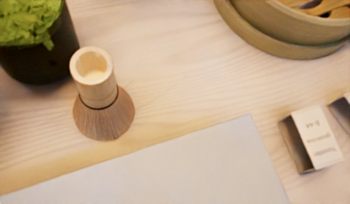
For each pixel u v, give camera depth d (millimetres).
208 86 352
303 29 325
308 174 333
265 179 259
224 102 348
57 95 325
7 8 239
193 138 263
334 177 336
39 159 302
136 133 323
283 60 376
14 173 294
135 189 243
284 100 359
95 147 312
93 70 252
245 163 261
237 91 354
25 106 317
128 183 243
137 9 373
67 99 325
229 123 271
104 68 247
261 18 341
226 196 250
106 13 365
